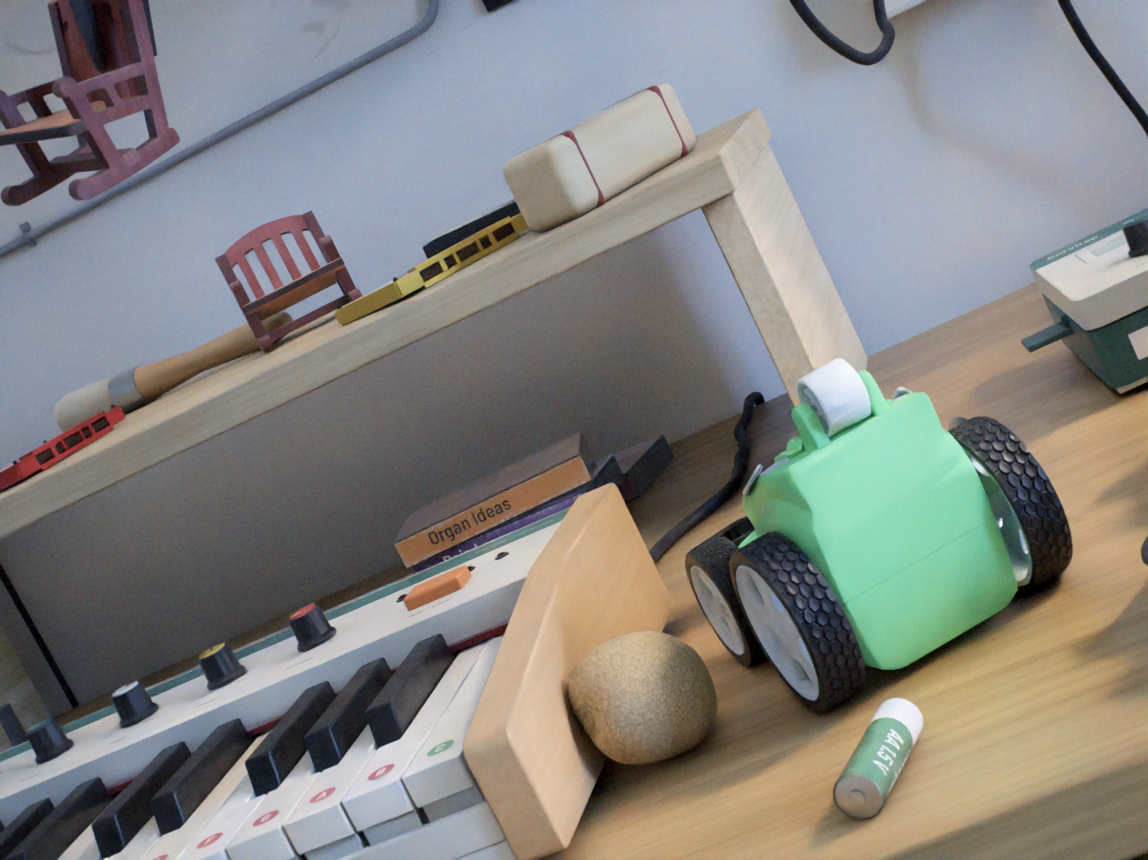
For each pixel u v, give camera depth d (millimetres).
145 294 1352
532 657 714
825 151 1259
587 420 1325
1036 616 691
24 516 1090
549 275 1013
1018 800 563
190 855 718
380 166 1306
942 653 700
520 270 1015
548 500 1097
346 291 1194
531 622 744
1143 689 592
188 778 781
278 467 1366
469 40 1277
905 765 623
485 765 670
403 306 1029
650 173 1063
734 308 1292
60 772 870
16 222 1354
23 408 1385
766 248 1027
